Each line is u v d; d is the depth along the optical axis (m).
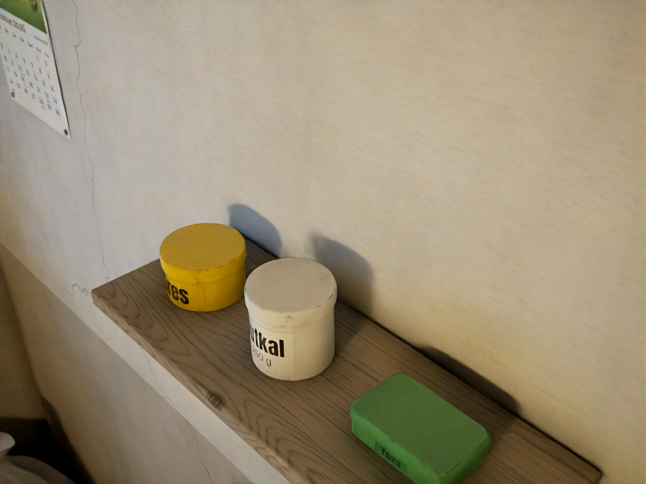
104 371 1.681
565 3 0.534
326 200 0.831
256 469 1.272
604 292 0.608
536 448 0.704
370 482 0.674
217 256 0.846
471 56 0.612
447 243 0.719
